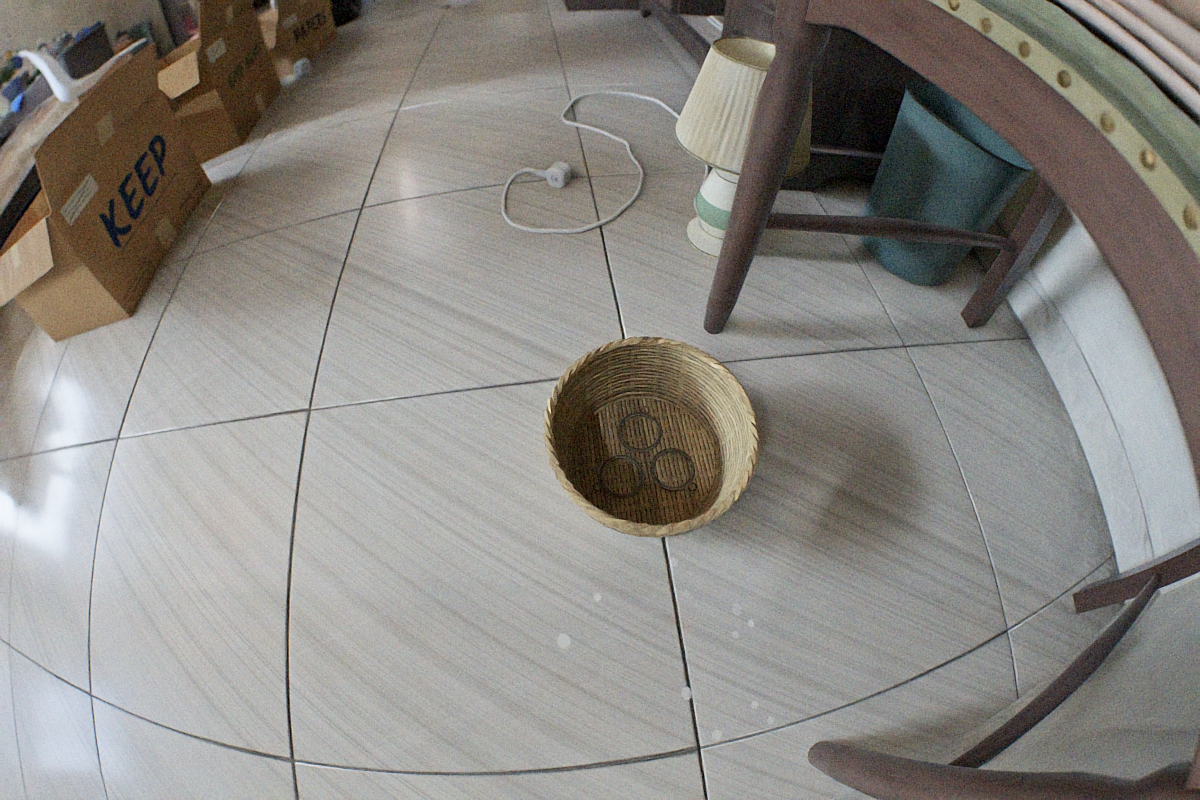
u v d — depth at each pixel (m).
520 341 0.558
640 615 0.408
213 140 0.842
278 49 1.049
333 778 0.320
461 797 0.323
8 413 0.509
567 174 0.698
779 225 0.417
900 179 0.522
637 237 0.650
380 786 0.321
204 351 0.563
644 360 0.476
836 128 0.615
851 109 0.582
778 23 0.245
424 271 0.620
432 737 0.350
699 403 0.487
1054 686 0.198
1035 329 0.565
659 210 0.682
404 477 0.474
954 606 0.394
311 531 0.441
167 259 0.683
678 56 1.038
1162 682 0.123
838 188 0.739
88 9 1.249
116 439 0.490
